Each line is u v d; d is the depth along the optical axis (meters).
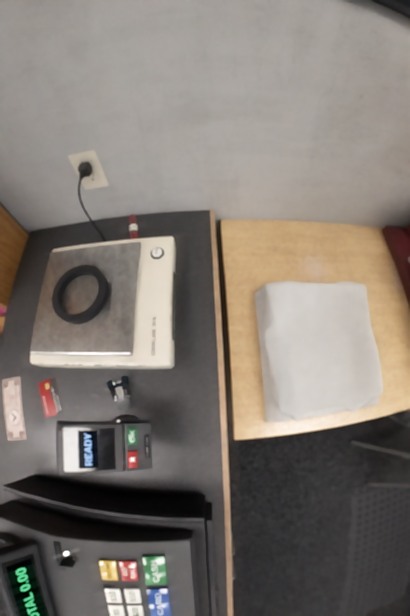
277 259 0.641
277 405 0.456
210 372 0.492
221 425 0.454
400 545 0.916
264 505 1.134
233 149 0.465
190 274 0.570
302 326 0.555
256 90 0.331
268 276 0.623
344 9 0.158
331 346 0.538
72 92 0.296
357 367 0.510
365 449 1.220
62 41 0.200
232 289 0.611
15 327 0.526
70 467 0.267
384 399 0.505
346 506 1.094
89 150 0.428
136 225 0.613
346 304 0.541
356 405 0.490
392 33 0.169
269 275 0.624
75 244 0.609
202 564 0.273
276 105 0.359
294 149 0.457
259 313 0.568
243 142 0.447
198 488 0.410
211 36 0.235
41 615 0.138
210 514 0.333
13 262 0.576
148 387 0.481
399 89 0.267
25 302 0.550
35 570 0.181
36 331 0.452
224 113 0.381
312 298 0.558
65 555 0.215
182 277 0.567
